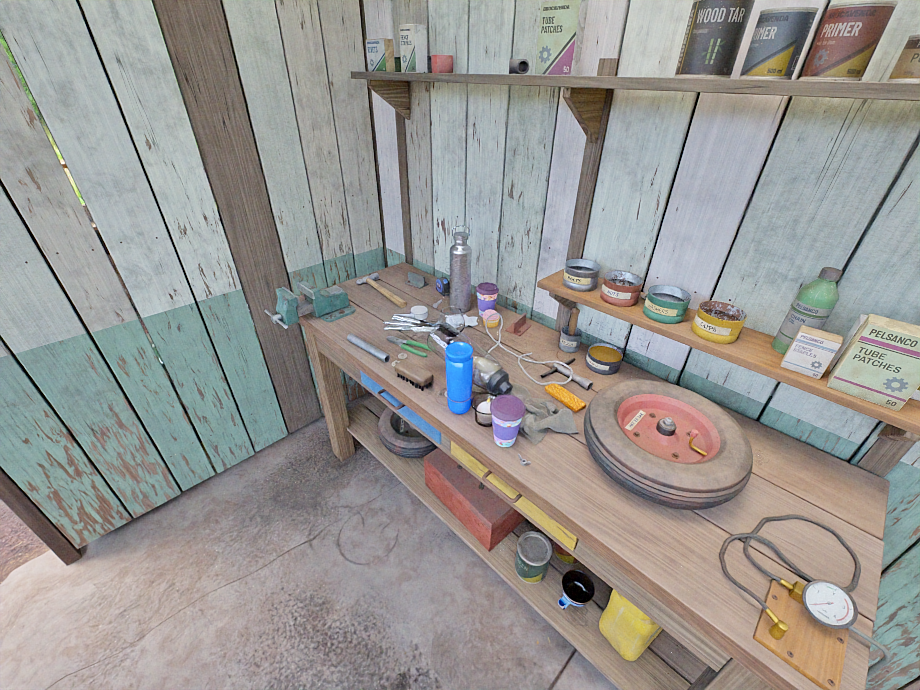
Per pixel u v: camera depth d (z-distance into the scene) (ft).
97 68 3.661
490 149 4.496
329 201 5.728
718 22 2.423
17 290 3.864
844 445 3.216
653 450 2.938
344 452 6.586
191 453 5.763
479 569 5.231
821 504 2.878
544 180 4.175
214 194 4.717
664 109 3.193
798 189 2.818
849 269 2.793
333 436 6.401
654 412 3.275
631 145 3.464
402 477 5.614
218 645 4.488
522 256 4.763
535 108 3.942
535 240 4.544
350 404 7.784
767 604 2.284
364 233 6.347
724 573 2.411
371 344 4.464
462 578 5.134
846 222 2.712
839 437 3.219
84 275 4.167
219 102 4.391
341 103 5.307
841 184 2.659
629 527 2.703
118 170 4.032
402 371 3.865
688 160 3.213
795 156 2.763
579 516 2.763
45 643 4.473
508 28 3.823
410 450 5.741
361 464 6.593
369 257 6.594
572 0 3.091
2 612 4.718
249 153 4.787
